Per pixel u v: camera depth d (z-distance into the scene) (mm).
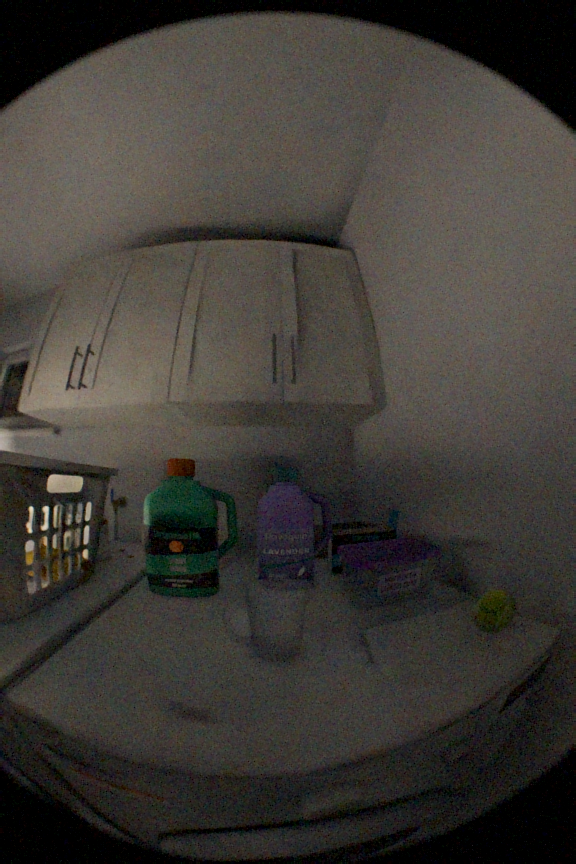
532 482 260
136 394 688
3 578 176
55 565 344
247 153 561
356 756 84
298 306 805
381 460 812
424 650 212
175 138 435
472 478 406
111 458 955
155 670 193
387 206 562
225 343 752
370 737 101
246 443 1028
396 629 277
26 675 105
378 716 125
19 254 685
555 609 156
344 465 1052
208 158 564
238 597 435
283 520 496
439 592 362
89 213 670
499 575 294
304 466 1035
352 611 359
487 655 155
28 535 244
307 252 868
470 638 201
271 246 847
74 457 933
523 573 243
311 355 773
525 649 128
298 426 1057
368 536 567
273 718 139
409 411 645
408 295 585
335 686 182
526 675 102
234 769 76
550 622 155
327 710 146
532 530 246
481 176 195
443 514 488
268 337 761
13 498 219
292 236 1046
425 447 574
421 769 73
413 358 608
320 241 1072
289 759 88
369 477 901
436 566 482
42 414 708
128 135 354
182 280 776
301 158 588
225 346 750
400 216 516
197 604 391
